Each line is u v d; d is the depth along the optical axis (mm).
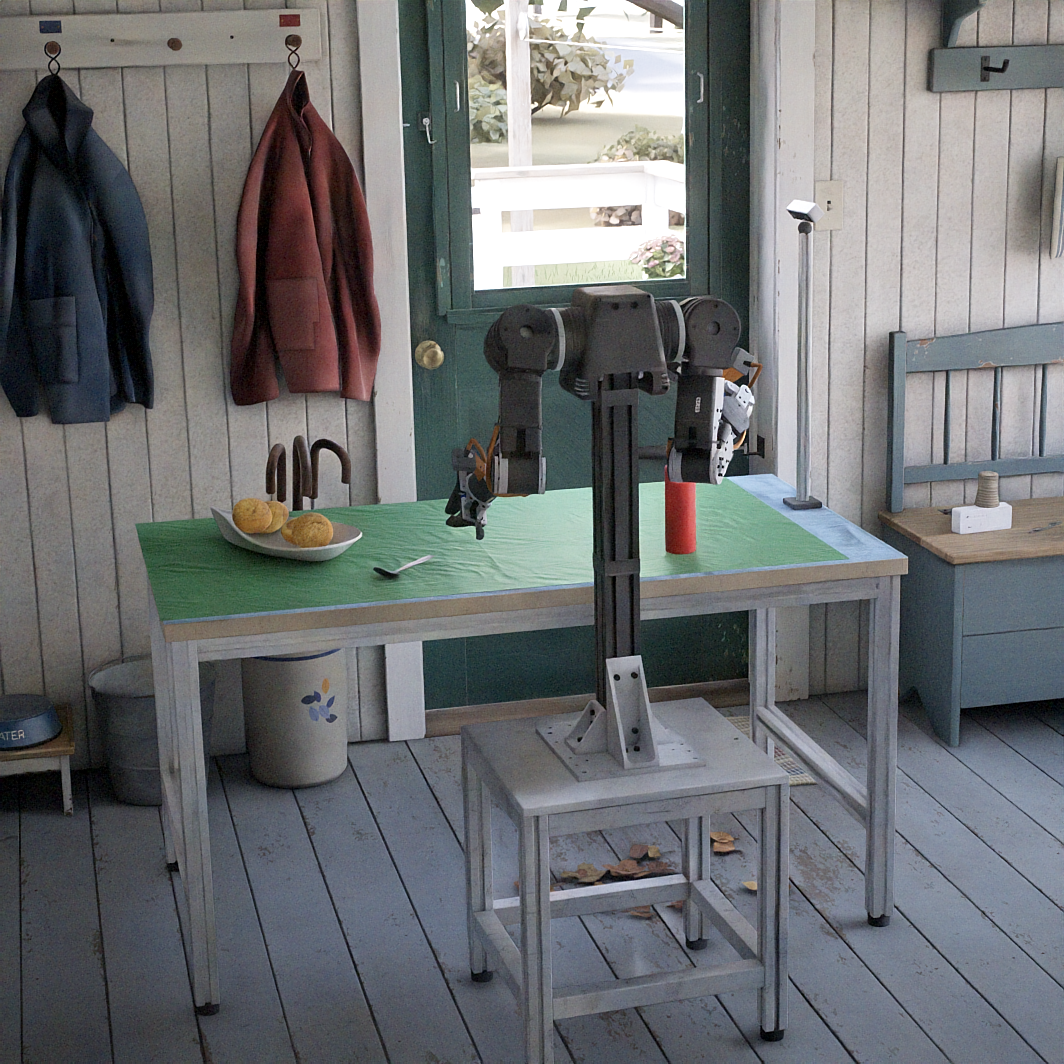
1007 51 4915
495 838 4392
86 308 4460
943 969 3766
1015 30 4930
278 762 4669
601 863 4254
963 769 4711
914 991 3688
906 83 4898
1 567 4678
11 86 4443
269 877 4225
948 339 5021
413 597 3584
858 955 3828
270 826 4483
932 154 4954
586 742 3489
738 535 3935
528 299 4932
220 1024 3628
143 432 4680
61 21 4413
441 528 4037
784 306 4938
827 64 4844
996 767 4720
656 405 5099
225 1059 3508
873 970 3768
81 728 4806
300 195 4526
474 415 5002
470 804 3668
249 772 4796
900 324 5039
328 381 4587
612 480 3403
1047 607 4821
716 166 4959
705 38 4882
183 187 4574
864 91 4879
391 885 4174
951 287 5046
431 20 4726
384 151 4637
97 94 4487
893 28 4860
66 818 4555
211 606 3560
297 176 4521
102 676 4690
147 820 4532
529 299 4933
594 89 4862
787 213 4886
